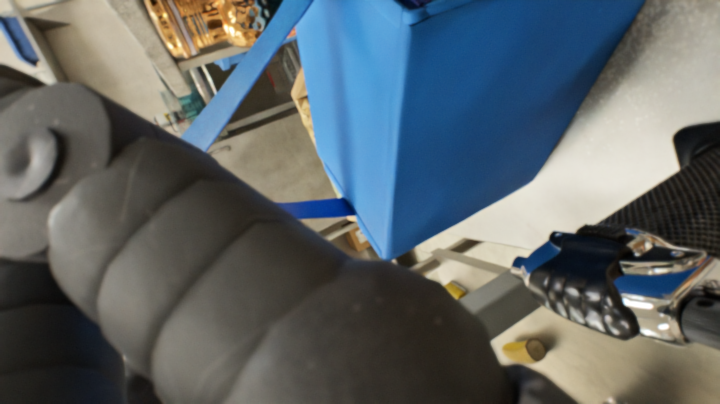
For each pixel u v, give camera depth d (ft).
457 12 0.456
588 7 0.595
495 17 0.498
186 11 0.938
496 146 0.805
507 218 1.372
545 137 0.925
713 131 0.667
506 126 0.755
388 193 0.737
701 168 0.580
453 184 0.838
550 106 0.800
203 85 6.459
